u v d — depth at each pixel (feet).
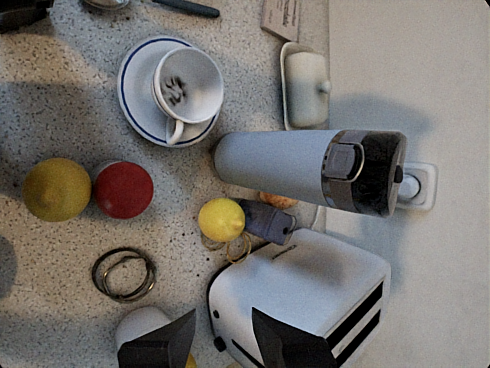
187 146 1.190
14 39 0.727
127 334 1.005
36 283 0.874
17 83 0.762
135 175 0.868
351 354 1.202
